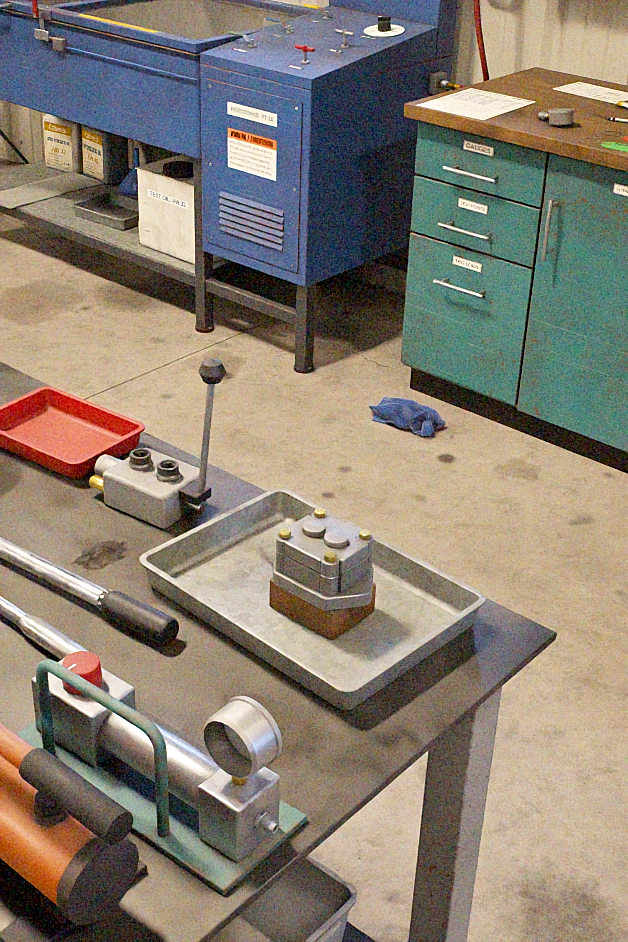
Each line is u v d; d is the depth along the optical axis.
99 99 4.152
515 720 2.621
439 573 1.502
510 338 3.560
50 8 4.158
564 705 2.667
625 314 3.288
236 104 3.750
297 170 3.688
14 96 4.442
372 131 3.831
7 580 1.528
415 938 1.719
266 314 4.419
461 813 1.558
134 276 4.687
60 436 1.838
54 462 1.738
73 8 4.231
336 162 3.750
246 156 3.802
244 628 1.397
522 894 2.224
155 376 3.964
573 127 3.293
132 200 4.717
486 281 3.542
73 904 1.031
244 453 3.558
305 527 1.443
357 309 4.485
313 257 3.828
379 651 1.429
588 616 2.944
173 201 4.217
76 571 1.550
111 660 1.403
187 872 1.146
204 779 1.160
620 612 2.961
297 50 3.757
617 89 3.680
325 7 4.124
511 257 3.457
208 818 1.146
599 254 3.273
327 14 3.998
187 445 3.587
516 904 2.204
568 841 2.335
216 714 1.110
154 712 1.331
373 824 2.356
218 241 4.022
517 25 3.905
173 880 1.137
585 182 3.222
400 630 1.464
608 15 3.699
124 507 1.660
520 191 3.360
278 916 1.840
